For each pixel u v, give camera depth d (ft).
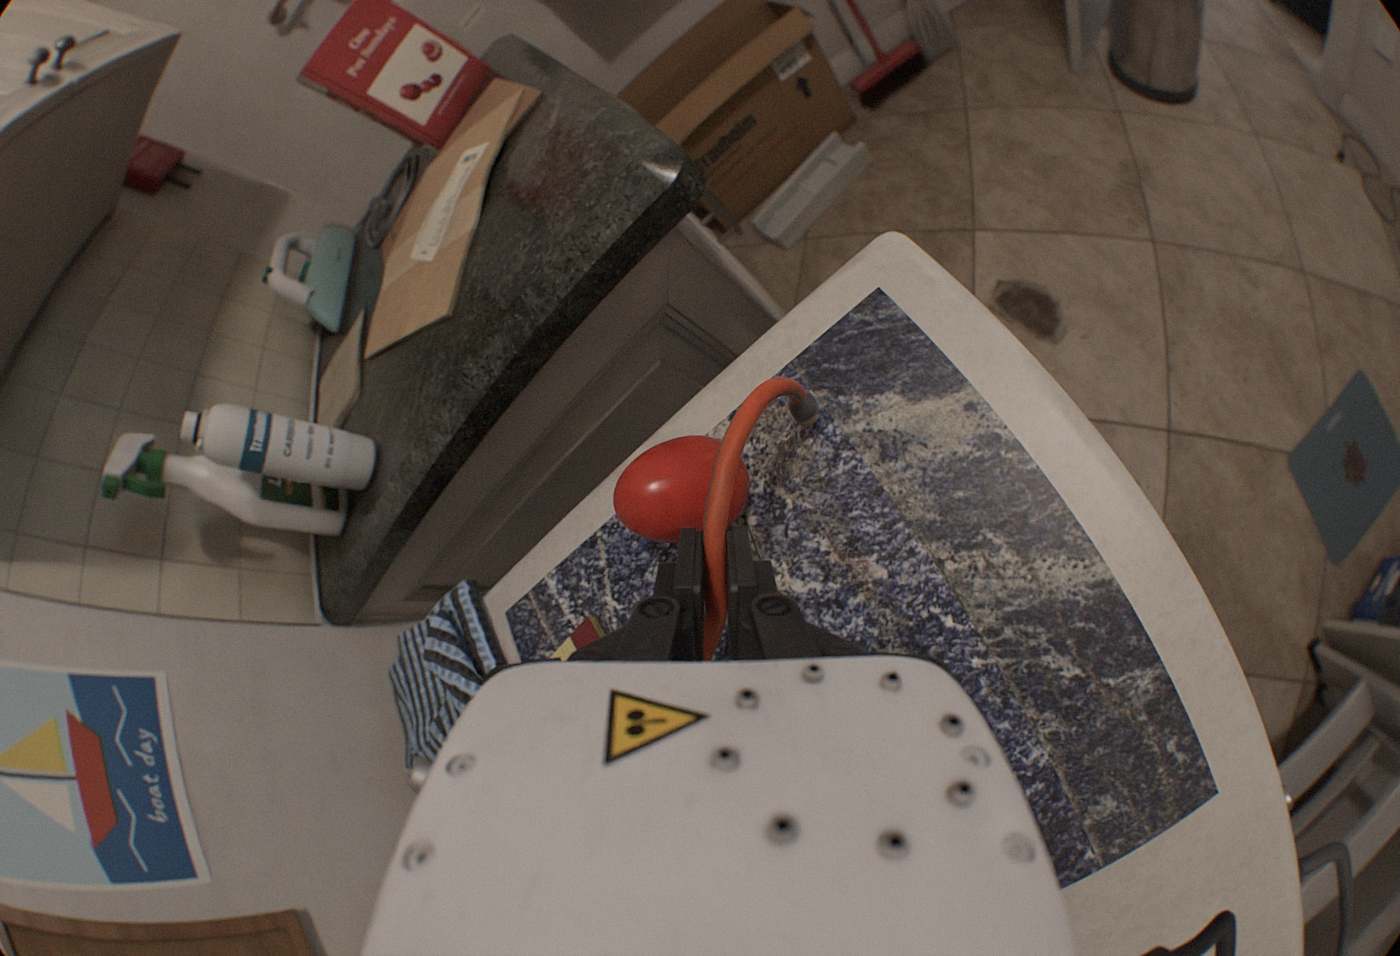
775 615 0.391
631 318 1.171
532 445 1.380
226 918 0.575
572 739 0.232
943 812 0.174
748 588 0.416
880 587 0.685
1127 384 2.473
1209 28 1.587
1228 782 0.324
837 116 3.807
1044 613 0.548
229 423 0.932
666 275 1.110
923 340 0.702
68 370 0.852
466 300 1.154
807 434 0.790
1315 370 1.512
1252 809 0.280
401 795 1.353
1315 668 1.279
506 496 1.569
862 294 0.772
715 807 0.187
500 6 2.387
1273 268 1.708
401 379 1.320
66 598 0.647
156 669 0.875
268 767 1.036
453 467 1.232
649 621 0.384
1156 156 2.280
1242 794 0.301
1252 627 1.717
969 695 0.583
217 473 1.081
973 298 0.677
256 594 1.333
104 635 0.749
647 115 3.583
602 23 2.837
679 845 0.169
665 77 3.333
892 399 0.719
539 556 1.109
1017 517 0.591
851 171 3.780
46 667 0.490
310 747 1.203
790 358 0.831
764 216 4.106
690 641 0.413
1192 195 2.117
